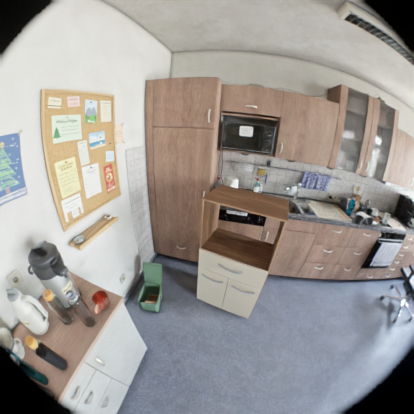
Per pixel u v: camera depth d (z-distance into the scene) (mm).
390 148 1251
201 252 1366
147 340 1209
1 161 393
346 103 1242
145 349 1056
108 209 1235
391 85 982
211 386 879
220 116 1604
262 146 1589
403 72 590
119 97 1100
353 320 1281
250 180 2118
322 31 760
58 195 760
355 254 1600
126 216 1495
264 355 1126
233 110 1537
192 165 1599
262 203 1170
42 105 529
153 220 1962
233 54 1560
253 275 1219
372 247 1513
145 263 1584
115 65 939
